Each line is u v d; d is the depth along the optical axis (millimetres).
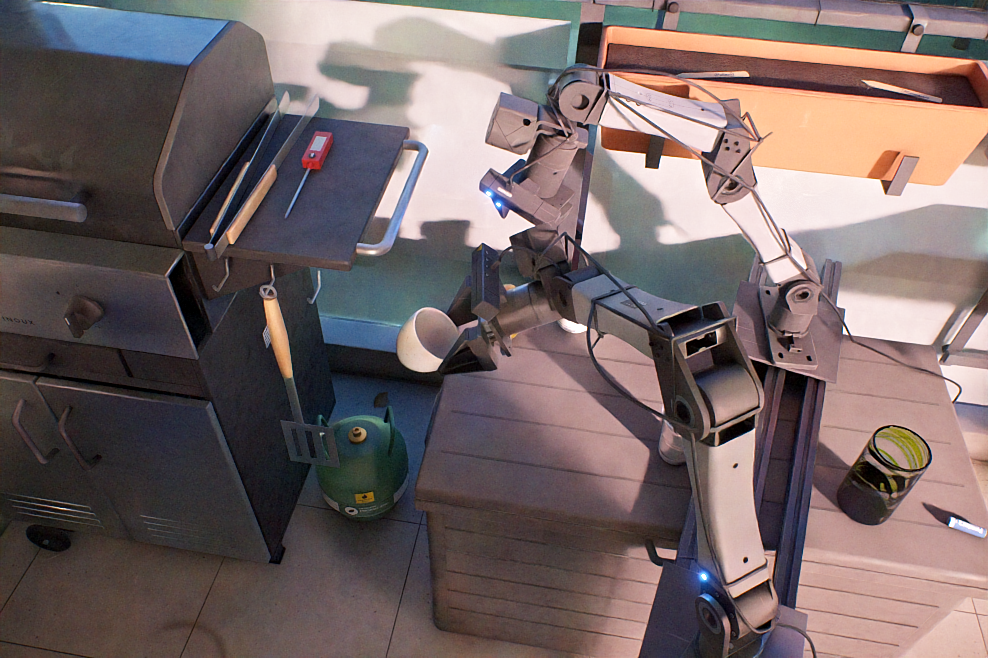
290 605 1586
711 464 778
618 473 1170
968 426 1826
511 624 1457
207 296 1121
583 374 1307
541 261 1009
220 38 1063
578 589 1310
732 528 821
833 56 1236
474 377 1297
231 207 1051
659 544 1137
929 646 1557
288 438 1292
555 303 986
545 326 1385
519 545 1235
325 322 2018
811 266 1242
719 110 1056
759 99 1149
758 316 1363
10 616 1557
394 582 1626
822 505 1139
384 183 1124
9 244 1035
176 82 1001
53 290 1058
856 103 1128
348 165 1151
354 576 1634
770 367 1287
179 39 1058
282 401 1487
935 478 1177
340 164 1152
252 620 1563
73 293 1056
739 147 1048
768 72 1217
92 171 969
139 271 1003
